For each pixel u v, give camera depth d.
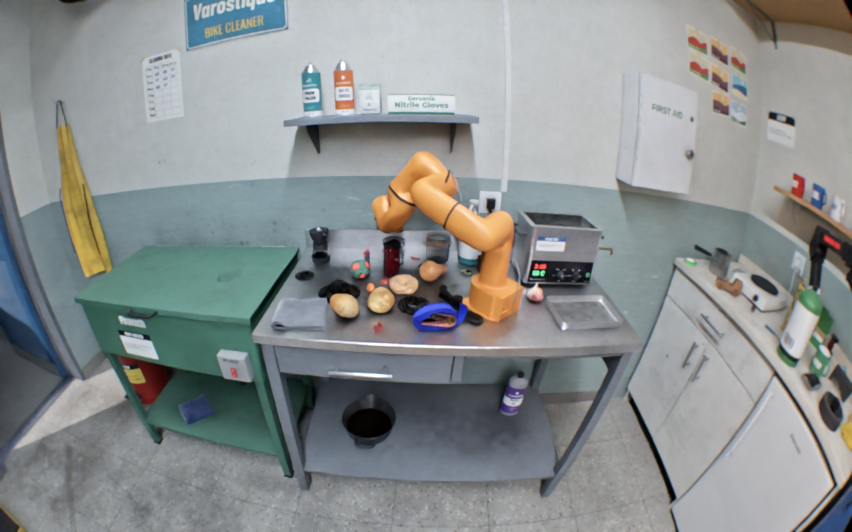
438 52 1.044
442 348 0.843
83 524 1.001
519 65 1.004
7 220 1.393
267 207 1.413
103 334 1.179
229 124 1.281
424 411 1.493
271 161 1.324
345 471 1.237
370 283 1.152
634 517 0.892
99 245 1.626
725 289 0.847
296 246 1.469
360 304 1.041
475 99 1.094
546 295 1.009
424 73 1.087
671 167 0.890
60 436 1.441
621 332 0.794
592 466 1.210
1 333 2.319
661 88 0.780
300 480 1.289
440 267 1.129
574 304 0.940
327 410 1.538
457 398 1.542
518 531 1.031
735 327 0.716
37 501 1.018
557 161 1.125
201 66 1.185
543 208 1.213
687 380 0.974
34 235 1.523
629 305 1.304
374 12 1.015
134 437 1.534
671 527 0.751
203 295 1.095
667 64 0.821
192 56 1.169
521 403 1.455
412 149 1.216
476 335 0.869
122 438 1.516
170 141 1.348
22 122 1.308
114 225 1.599
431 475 1.187
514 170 1.176
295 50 1.118
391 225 1.100
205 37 1.125
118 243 1.645
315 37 1.086
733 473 0.523
